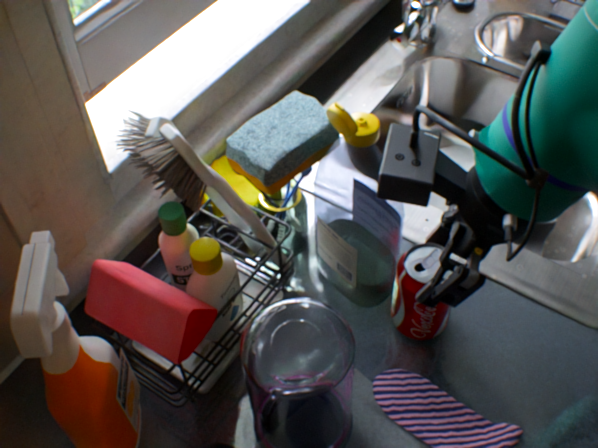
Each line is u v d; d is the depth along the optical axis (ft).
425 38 3.575
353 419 2.294
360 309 2.589
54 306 1.749
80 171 2.414
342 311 2.588
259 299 2.633
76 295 2.493
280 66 3.178
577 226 3.453
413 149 1.908
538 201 1.607
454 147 3.726
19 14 1.891
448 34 3.690
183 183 2.034
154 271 2.758
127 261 2.799
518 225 1.846
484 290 2.610
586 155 1.500
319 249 2.575
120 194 2.669
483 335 2.483
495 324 2.510
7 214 2.127
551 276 2.622
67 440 2.302
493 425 2.238
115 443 2.082
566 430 2.220
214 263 2.177
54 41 2.051
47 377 1.822
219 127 2.924
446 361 2.425
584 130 1.473
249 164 2.234
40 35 1.993
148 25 2.569
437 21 3.777
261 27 3.148
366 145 2.064
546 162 1.597
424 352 2.454
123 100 2.858
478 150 1.789
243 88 3.087
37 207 2.226
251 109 3.009
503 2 3.888
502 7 3.853
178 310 2.019
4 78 1.883
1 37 1.873
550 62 1.525
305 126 2.251
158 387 2.422
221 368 2.447
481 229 1.899
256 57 3.074
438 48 3.610
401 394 2.341
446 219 2.215
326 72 3.529
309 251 2.781
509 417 2.268
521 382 2.350
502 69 3.471
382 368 2.423
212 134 2.898
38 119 2.137
